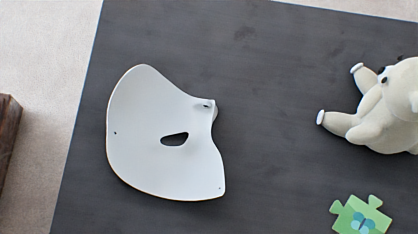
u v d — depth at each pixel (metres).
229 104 0.773
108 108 0.728
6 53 1.607
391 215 0.735
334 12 0.812
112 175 0.744
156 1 0.813
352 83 0.783
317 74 0.786
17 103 1.510
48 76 1.590
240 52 0.793
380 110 0.679
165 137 0.759
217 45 0.796
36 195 1.500
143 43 0.795
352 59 0.793
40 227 1.478
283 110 0.772
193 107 0.764
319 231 0.729
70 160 0.749
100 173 0.745
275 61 0.791
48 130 1.548
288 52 0.794
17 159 1.526
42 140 1.541
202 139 0.740
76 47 1.615
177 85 0.779
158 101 0.766
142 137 0.748
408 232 0.730
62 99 1.573
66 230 0.724
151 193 0.720
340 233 0.724
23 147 1.535
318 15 0.810
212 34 0.800
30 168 1.520
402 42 0.801
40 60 1.603
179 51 0.792
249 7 0.812
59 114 1.561
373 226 0.727
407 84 0.606
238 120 0.767
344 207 0.733
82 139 0.757
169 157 0.750
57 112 1.563
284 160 0.753
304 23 0.807
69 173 0.744
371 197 0.737
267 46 0.796
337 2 1.665
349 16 0.811
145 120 0.759
